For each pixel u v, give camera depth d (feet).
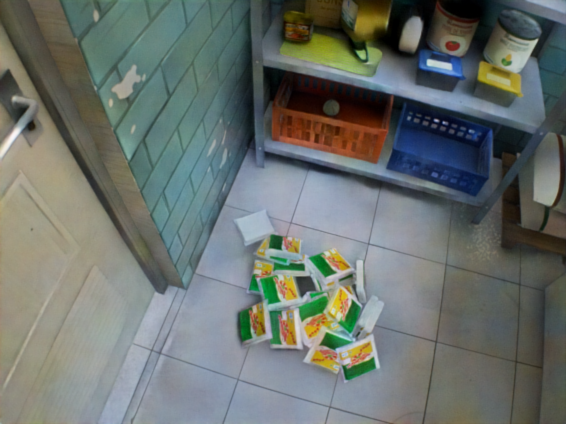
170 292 5.202
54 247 2.938
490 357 4.828
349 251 5.541
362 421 4.467
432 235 5.685
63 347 3.335
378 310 4.689
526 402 4.536
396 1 4.848
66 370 3.472
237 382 4.676
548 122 3.995
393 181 5.600
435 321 5.066
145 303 4.934
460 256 5.527
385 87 4.360
